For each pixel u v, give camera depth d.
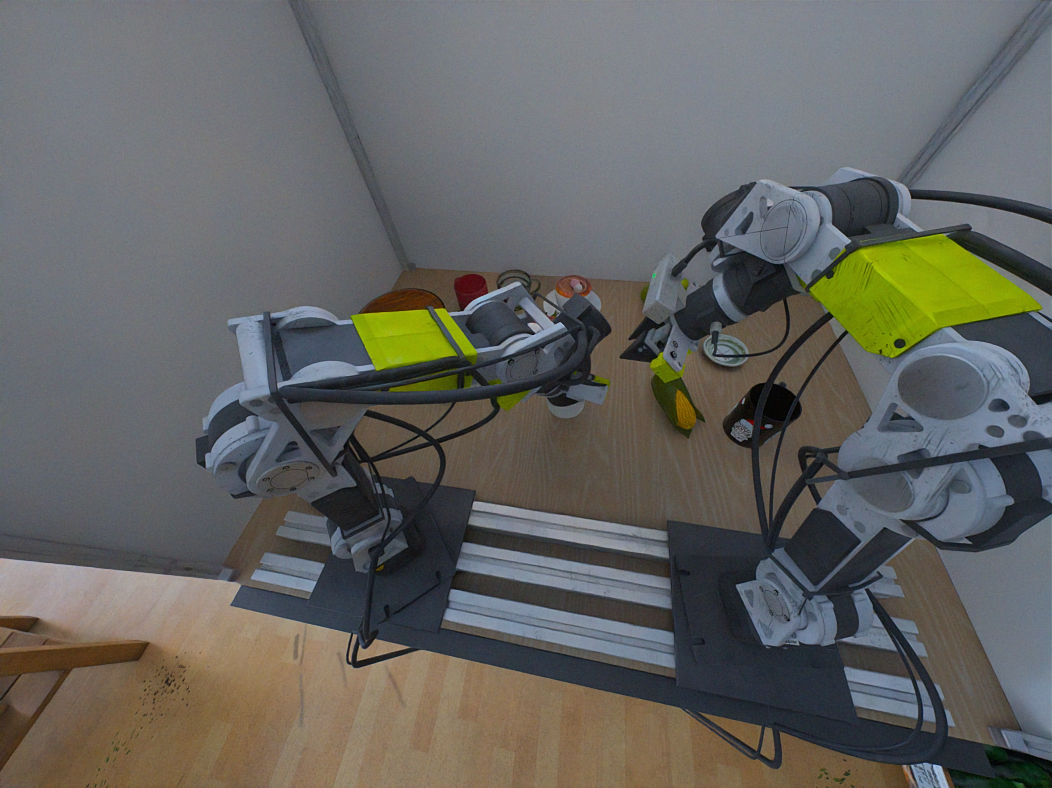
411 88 0.636
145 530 0.442
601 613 0.487
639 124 0.624
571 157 0.688
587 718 0.998
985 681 0.425
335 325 0.236
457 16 0.547
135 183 0.394
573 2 0.514
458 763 0.958
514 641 0.473
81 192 0.353
